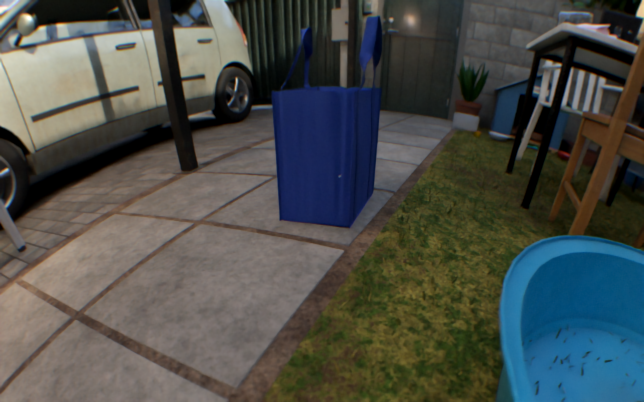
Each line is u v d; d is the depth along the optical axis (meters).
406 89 2.960
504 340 0.300
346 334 0.582
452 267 0.747
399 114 3.058
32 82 0.946
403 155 1.533
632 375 0.510
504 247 0.840
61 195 1.441
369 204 1.001
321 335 0.580
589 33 0.528
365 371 0.525
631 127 0.471
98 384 0.491
